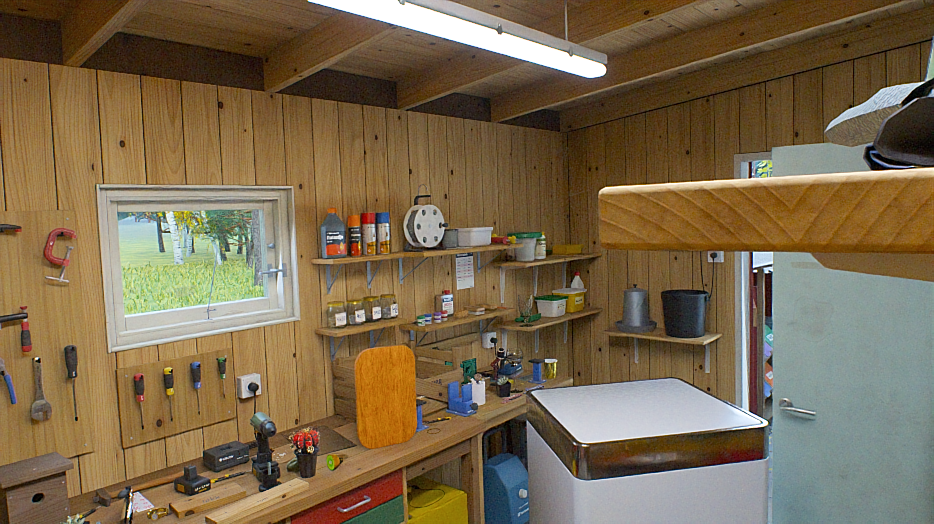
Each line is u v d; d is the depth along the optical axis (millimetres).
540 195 4175
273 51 2577
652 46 3076
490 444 3784
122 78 2209
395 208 3205
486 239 3465
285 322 2728
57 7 1965
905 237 137
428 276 3392
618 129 4149
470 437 2685
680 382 2819
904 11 2974
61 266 2061
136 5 1711
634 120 4069
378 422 2473
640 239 179
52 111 2047
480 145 3702
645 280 4100
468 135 3620
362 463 2327
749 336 3858
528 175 4069
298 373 2784
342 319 2803
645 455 2144
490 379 3422
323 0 1313
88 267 2138
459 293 3584
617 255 4221
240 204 2656
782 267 2427
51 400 2043
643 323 3920
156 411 2303
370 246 2940
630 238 181
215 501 2001
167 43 2332
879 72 3155
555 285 4328
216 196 2523
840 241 146
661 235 175
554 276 4321
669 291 3898
